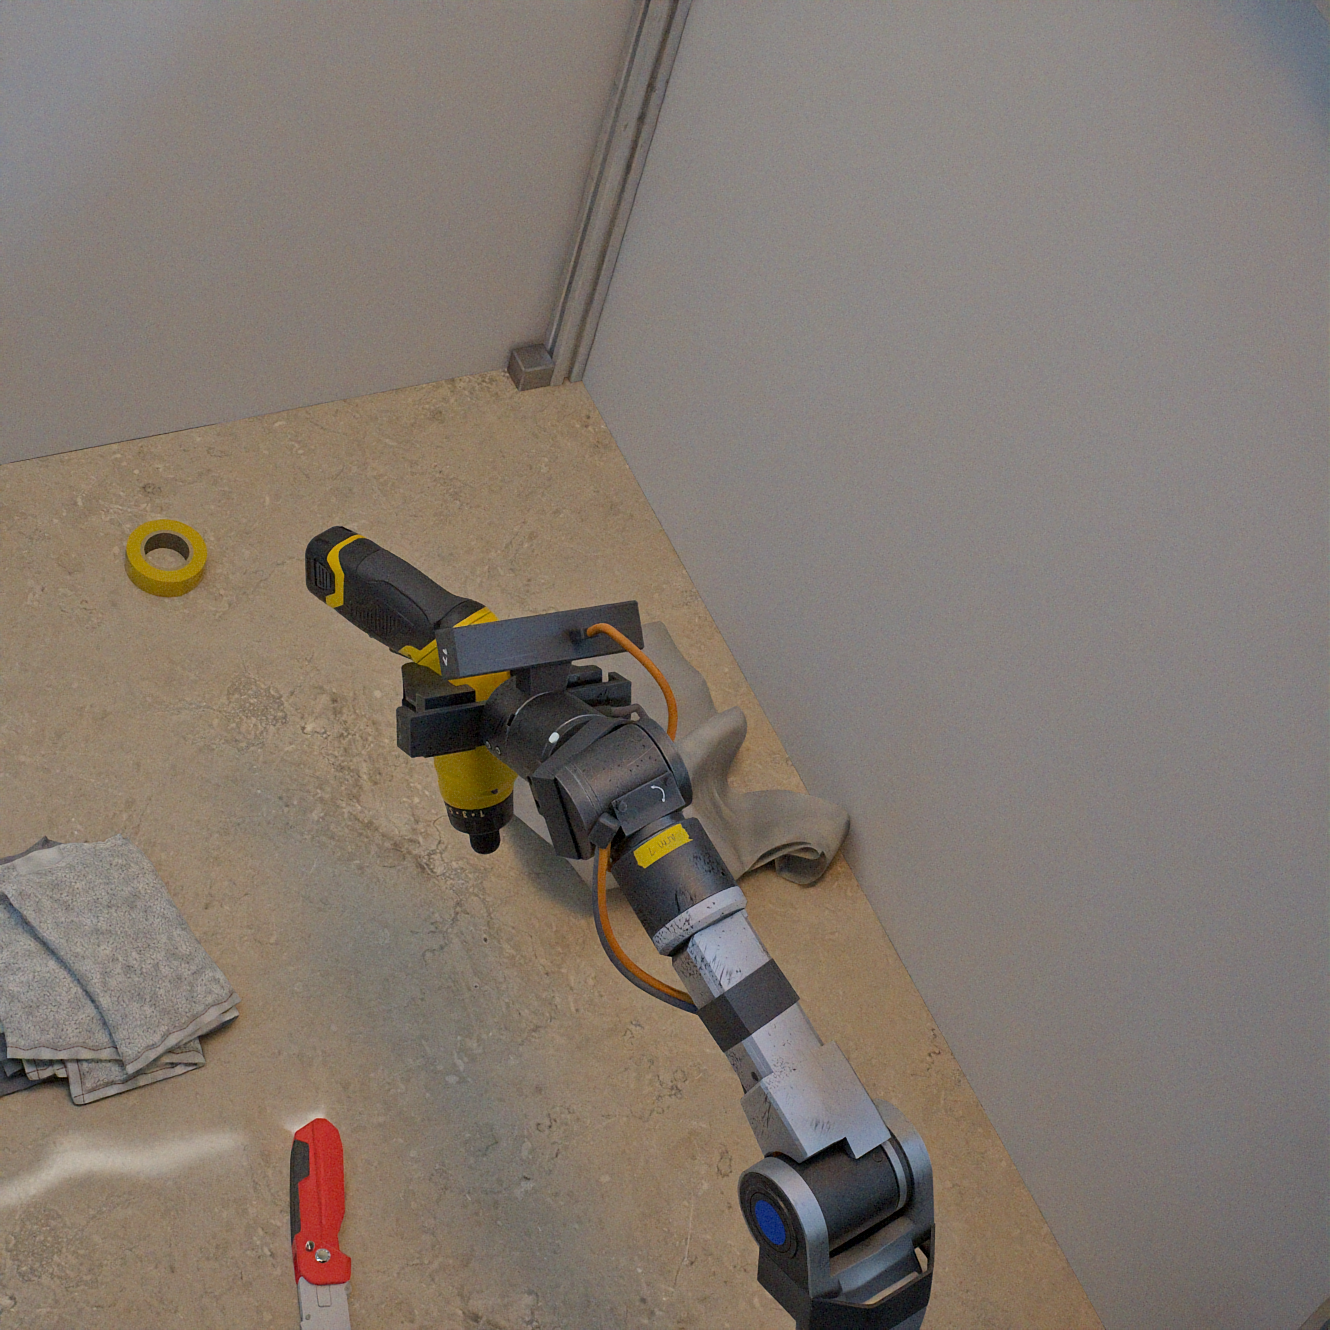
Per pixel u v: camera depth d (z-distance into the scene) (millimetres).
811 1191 1599
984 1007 2125
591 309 2442
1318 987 1763
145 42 2037
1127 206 1766
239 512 2348
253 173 2184
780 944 2209
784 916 2225
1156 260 1751
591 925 2182
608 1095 2099
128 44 2032
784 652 2286
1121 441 1822
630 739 1664
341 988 2105
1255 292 1675
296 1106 2041
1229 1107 1875
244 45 2078
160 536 2297
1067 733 1947
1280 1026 1806
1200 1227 1936
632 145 2307
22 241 2139
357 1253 1985
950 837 2116
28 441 2317
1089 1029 2004
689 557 2401
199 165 2154
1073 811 1962
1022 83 1836
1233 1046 1856
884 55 1973
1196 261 1717
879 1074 2158
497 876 2191
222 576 2306
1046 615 1939
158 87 2075
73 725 2192
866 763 2205
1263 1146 1851
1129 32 1729
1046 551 1923
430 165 2260
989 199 1896
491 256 2379
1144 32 1717
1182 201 1717
